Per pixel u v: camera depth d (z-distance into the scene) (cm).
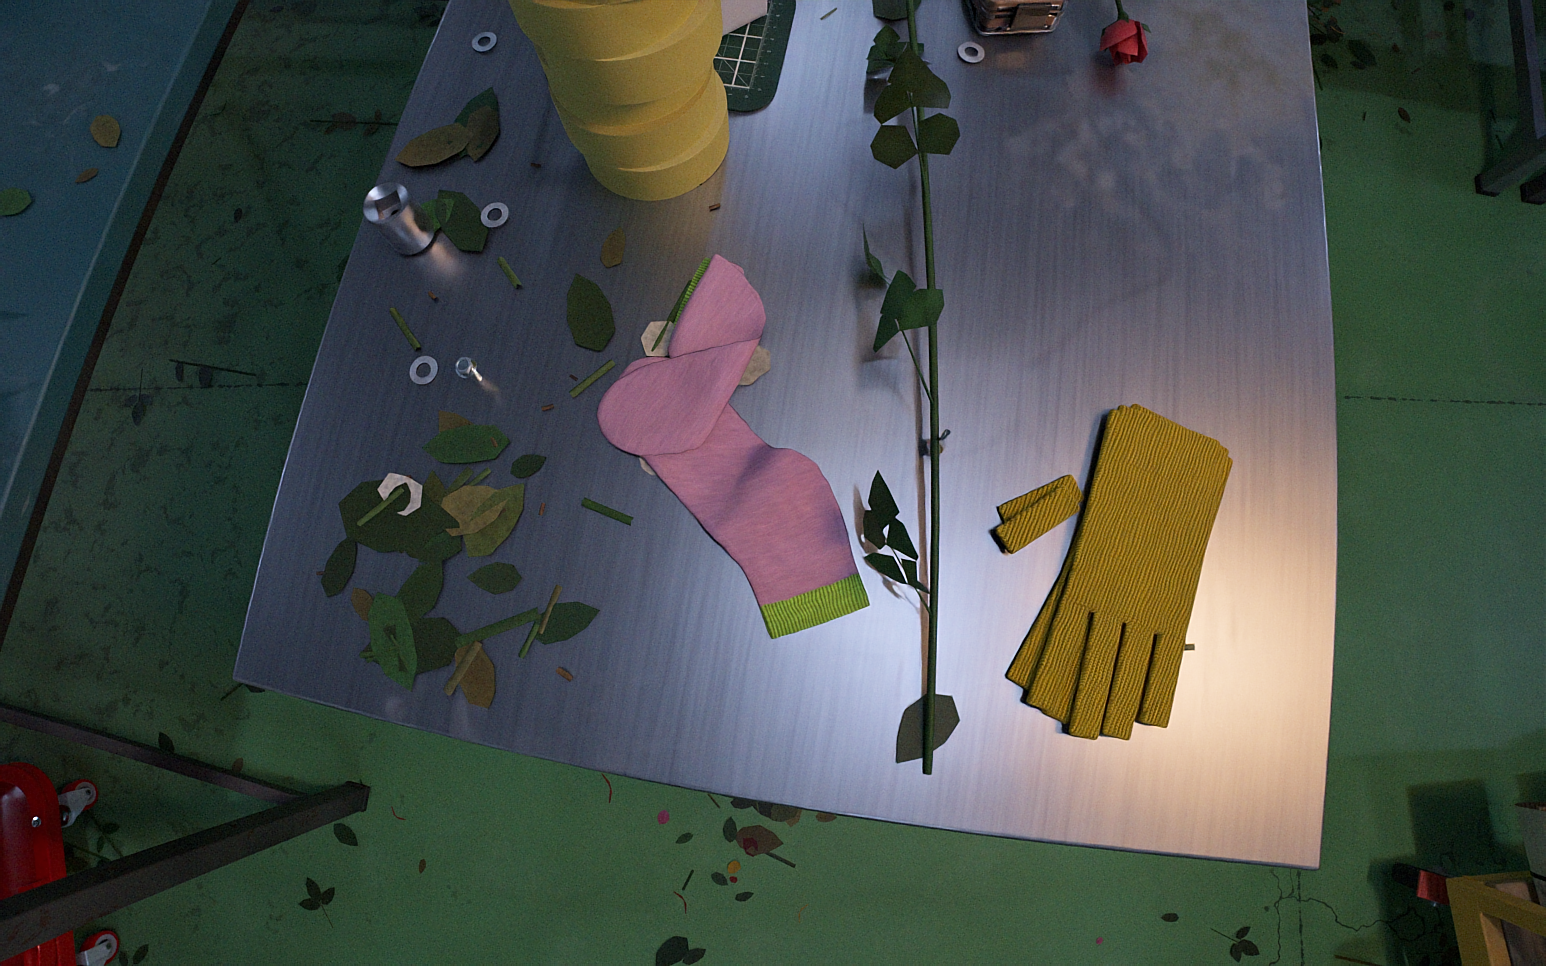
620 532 45.0
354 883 114.5
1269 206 48.8
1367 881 110.5
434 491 45.6
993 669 42.8
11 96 56.3
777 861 114.5
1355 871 110.9
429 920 113.2
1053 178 49.4
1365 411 127.6
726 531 43.9
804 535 44.4
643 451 45.3
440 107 51.9
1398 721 115.8
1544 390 127.7
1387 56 144.5
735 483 44.7
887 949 111.2
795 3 52.8
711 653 43.4
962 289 47.8
